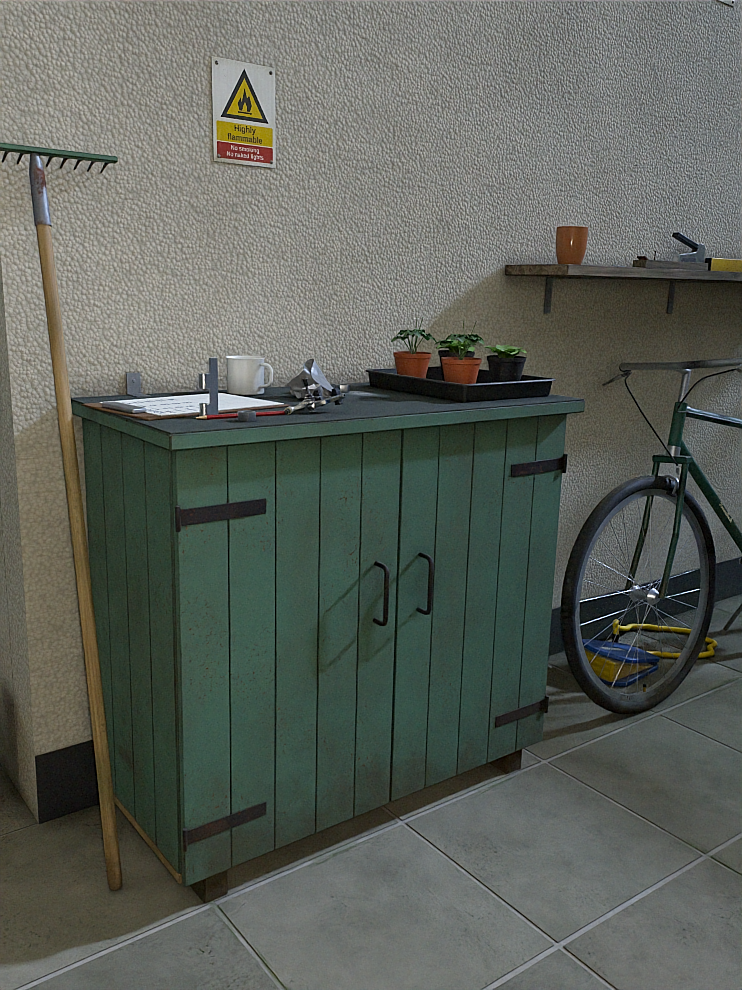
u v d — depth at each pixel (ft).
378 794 6.203
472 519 6.219
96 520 5.871
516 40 7.528
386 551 5.800
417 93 7.038
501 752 6.924
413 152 7.127
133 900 5.594
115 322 5.956
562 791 6.913
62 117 5.512
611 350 9.081
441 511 6.024
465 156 7.450
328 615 5.616
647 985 5.031
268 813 5.646
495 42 7.400
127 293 5.966
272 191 6.454
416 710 6.265
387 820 6.476
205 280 6.280
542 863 6.047
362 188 6.907
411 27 6.885
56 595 6.091
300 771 5.735
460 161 7.429
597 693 7.783
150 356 6.149
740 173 9.768
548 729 7.875
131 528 5.384
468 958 5.184
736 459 10.896
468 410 5.856
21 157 5.349
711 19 8.960
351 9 6.547
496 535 6.399
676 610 10.751
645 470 9.838
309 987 4.944
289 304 6.723
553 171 8.089
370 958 5.163
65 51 5.451
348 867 5.949
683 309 9.659
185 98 5.943
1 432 5.944
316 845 6.170
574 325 8.673
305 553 5.410
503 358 6.536
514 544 6.534
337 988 4.942
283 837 5.760
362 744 6.016
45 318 5.684
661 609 10.554
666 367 8.194
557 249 7.979
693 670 9.197
